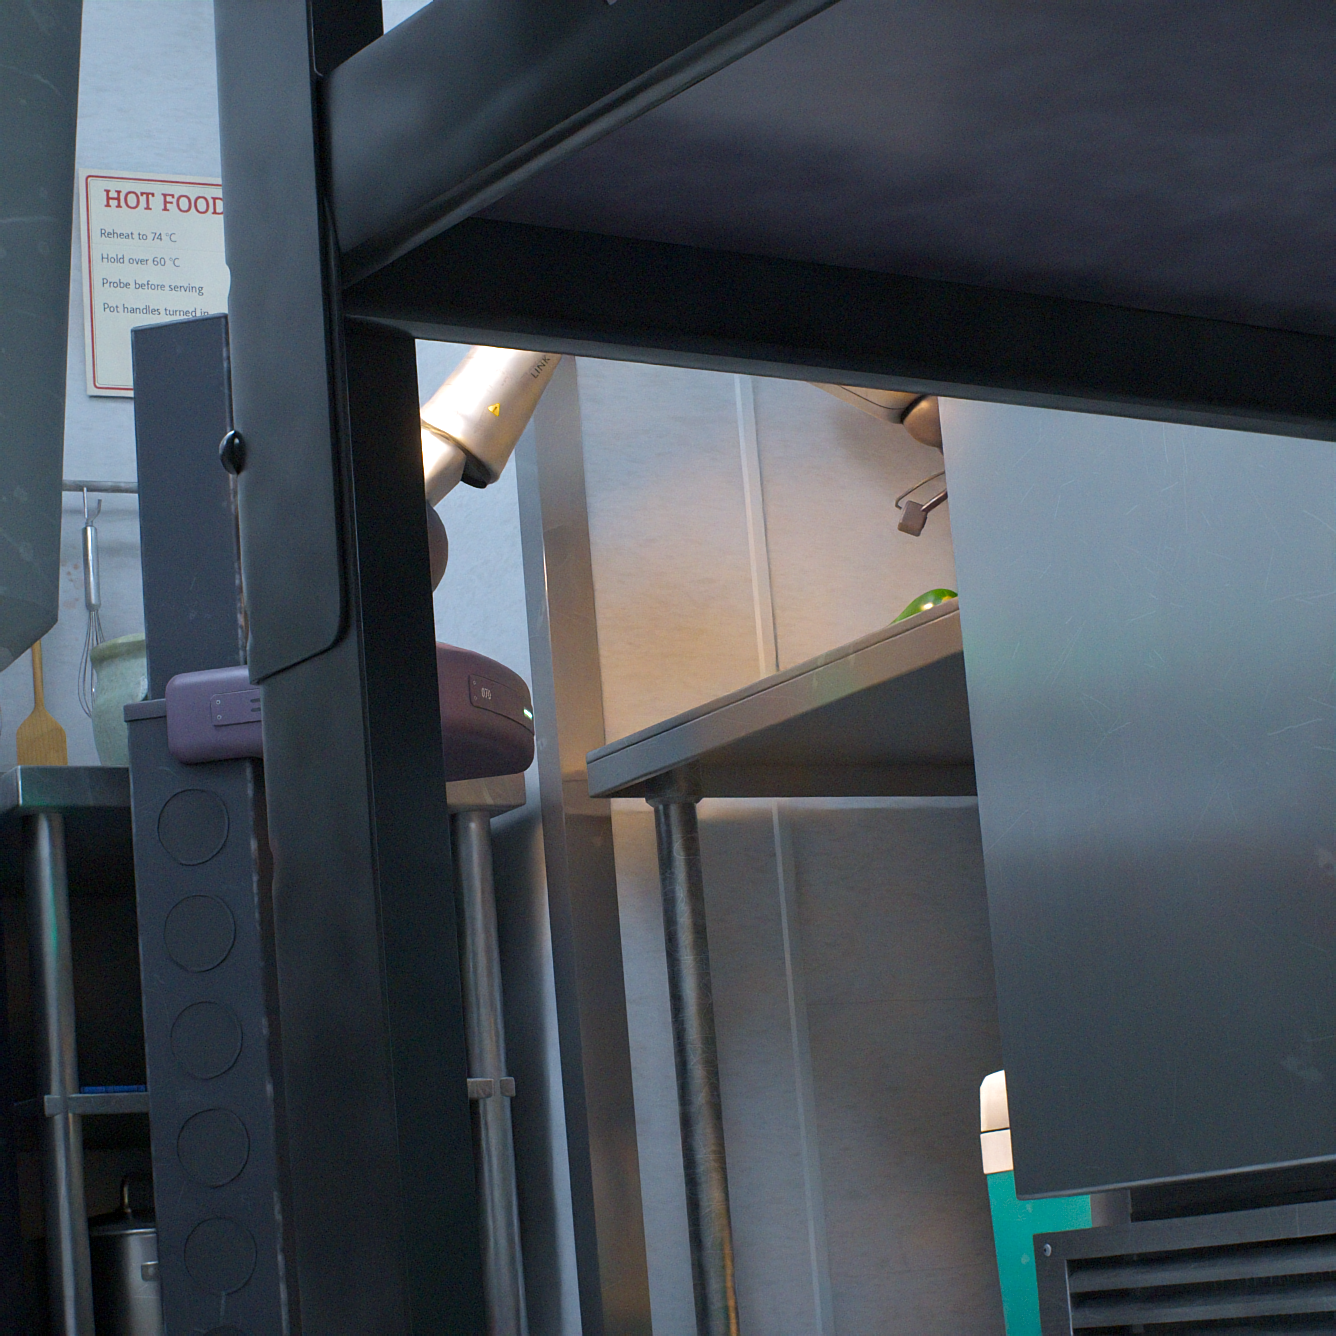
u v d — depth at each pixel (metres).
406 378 0.887
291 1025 0.819
